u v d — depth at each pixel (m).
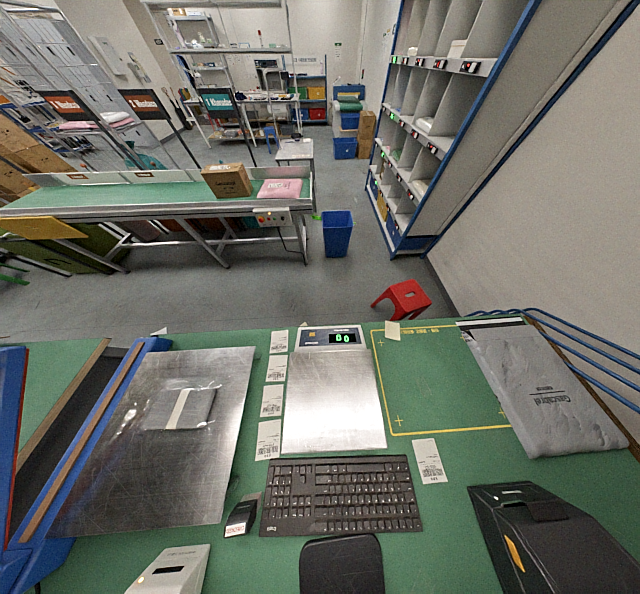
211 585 0.341
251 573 0.348
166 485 0.365
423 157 1.282
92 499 0.354
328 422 0.409
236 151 4.031
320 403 0.431
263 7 2.958
